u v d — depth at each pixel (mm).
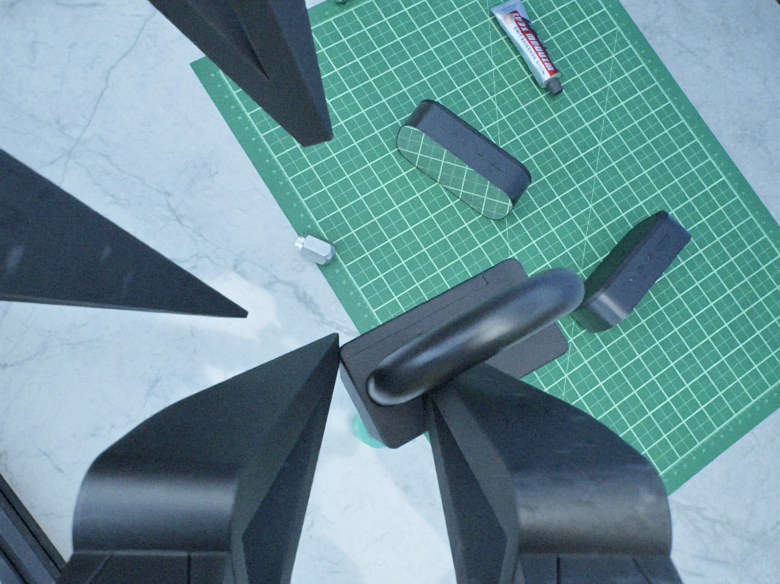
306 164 547
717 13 655
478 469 88
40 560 431
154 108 538
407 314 147
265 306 519
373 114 567
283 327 518
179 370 498
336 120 560
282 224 536
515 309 101
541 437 82
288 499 109
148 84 541
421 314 148
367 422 177
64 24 540
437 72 586
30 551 430
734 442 560
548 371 545
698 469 549
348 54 575
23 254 71
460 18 601
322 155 551
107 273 83
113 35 545
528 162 583
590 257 573
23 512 452
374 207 549
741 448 563
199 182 531
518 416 89
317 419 123
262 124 548
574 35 619
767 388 576
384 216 549
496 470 78
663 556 71
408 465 512
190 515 69
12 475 465
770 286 598
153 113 537
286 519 106
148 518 69
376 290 534
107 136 526
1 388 475
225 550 69
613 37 625
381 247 543
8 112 517
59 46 535
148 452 74
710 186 609
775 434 571
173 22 119
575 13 624
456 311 149
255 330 514
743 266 597
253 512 78
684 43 641
